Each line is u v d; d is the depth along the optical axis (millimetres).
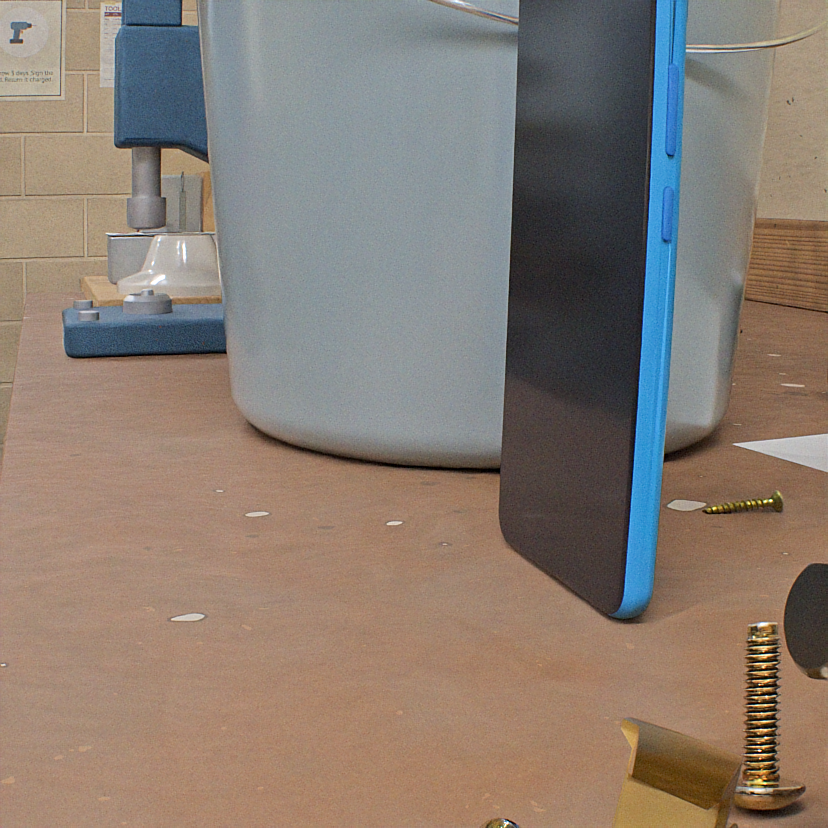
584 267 255
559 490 271
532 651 233
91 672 216
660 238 229
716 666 225
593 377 253
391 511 339
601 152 245
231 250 418
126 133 678
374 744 190
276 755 186
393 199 362
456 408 376
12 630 236
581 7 251
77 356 662
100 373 605
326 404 393
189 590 266
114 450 416
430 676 220
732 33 371
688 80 363
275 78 374
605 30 241
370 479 379
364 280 373
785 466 406
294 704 206
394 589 270
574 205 259
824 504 352
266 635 239
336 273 377
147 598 260
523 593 269
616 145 239
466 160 354
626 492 240
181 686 212
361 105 358
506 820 141
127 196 3615
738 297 420
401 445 385
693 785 118
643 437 236
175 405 511
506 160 353
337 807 169
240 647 232
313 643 235
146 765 180
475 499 355
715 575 282
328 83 361
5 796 167
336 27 354
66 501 343
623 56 234
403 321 372
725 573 284
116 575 275
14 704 200
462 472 391
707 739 192
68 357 667
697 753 123
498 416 376
